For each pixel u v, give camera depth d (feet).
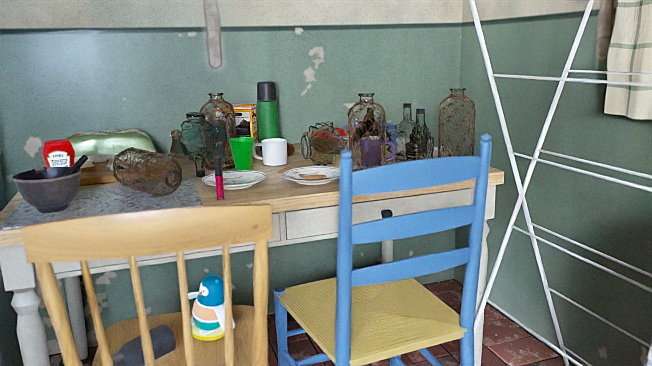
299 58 7.246
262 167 5.972
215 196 4.848
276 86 7.227
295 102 7.361
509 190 7.281
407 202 5.319
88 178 5.391
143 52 6.599
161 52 6.666
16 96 6.265
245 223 3.247
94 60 6.444
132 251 3.097
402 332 4.419
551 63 6.302
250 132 6.837
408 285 5.280
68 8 6.241
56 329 3.249
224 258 3.297
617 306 5.777
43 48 6.247
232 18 6.852
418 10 7.656
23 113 6.326
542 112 6.526
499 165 7.429
